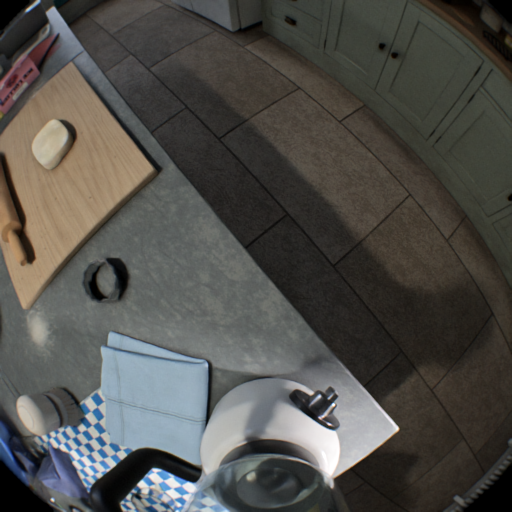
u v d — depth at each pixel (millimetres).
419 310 1274
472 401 1135
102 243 442
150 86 1612
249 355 400
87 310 421
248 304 415
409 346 1242
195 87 1585
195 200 449
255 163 1457
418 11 703
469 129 978
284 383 358
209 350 403
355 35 1134
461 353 1208
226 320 411
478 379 1162
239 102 1542
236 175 1448
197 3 1560
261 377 392
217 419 284
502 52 546
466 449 1052
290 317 408
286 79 1569
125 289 426
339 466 353
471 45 622
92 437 371
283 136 1483
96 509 68
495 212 1115
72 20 2015
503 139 818
